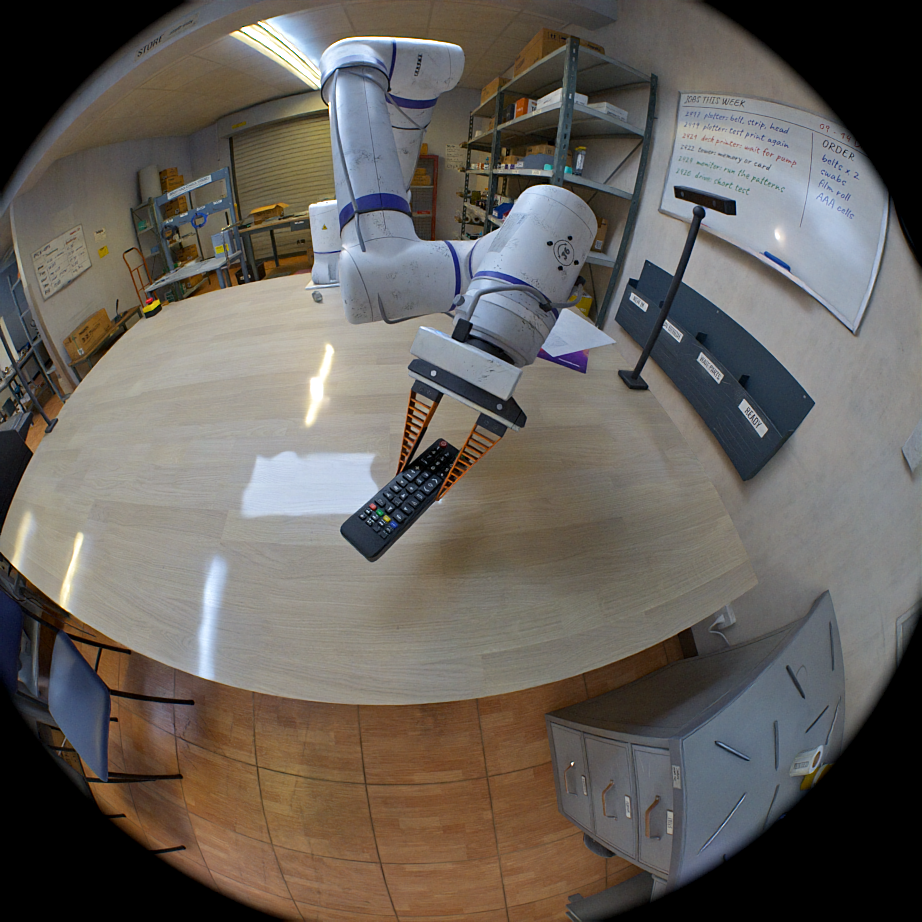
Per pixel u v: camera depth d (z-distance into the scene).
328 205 0.735
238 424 0.483
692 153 0.536
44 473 0.320
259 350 0.651
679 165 0.629
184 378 0.577
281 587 0.309
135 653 0.620
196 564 0.306
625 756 0.299
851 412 0.271
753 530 0.622
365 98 0.259
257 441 0.459
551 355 0.677
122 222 1.589
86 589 0.216
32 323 1.399
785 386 0.503
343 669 0.255
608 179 1.062
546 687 0.801
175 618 0.249
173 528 0.333
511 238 0.252
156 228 1.988
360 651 0.272
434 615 0.306
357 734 0.664
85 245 1.151
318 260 0.882
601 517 0.398
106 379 0.587
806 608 0.336
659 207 0.832
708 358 0.764
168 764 0.325
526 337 0.266
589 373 0.642
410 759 0.618
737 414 0.665
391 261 0.309
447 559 0.353
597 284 1.452
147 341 0.733
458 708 0.757
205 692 0.636
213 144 2.257
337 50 0.210
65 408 0.489
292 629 0.277
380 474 0.433
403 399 0.544
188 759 0.393
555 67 0.641
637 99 0.614
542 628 0.297
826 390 0.354
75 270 1.140
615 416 0.548
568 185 1.420
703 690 0.342
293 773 0.509
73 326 1.345
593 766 0.375
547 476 0.444
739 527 0.684
